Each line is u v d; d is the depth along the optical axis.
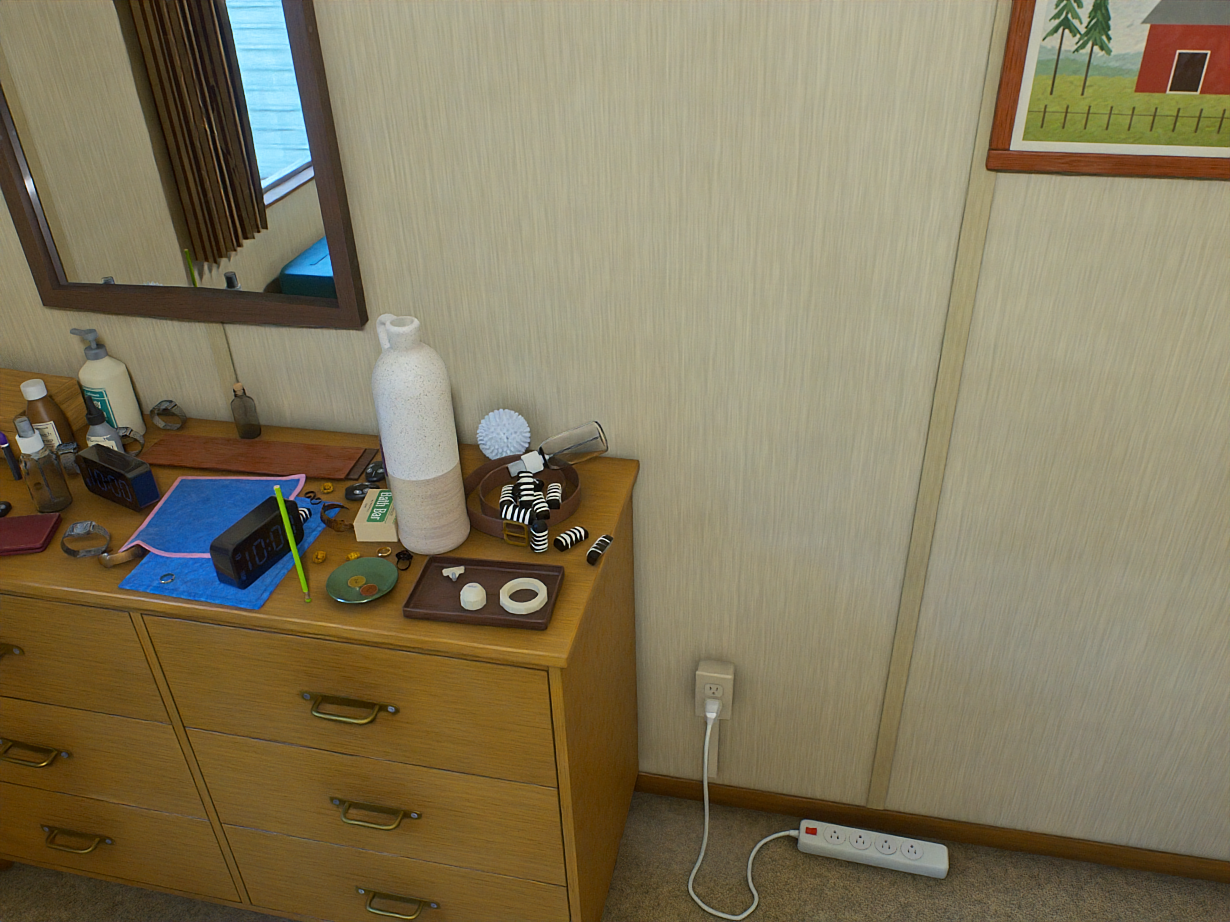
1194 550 1.529
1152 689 1.687
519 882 1.564
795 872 1.936
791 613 1.769
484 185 1.462
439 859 1.578
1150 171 1.238
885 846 1.941
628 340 1.548
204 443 1.715
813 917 1.855
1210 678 1.649
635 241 1.458
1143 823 1.856
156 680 1.488
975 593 1.660
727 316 1.490
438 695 1.366
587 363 1.585
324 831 1.607
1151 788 1.806
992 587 1.646
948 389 1.469
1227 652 1.615
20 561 1.456
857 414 1.530
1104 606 1.619
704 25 1.279
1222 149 1.210
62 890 1.943
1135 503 1.508
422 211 1.506
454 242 1.522
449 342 1.620
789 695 1.876
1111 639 1.650
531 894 1.575
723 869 1.947
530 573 1.396
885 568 1.673
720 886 1.915
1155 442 1.449
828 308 1.449
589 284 1.511
